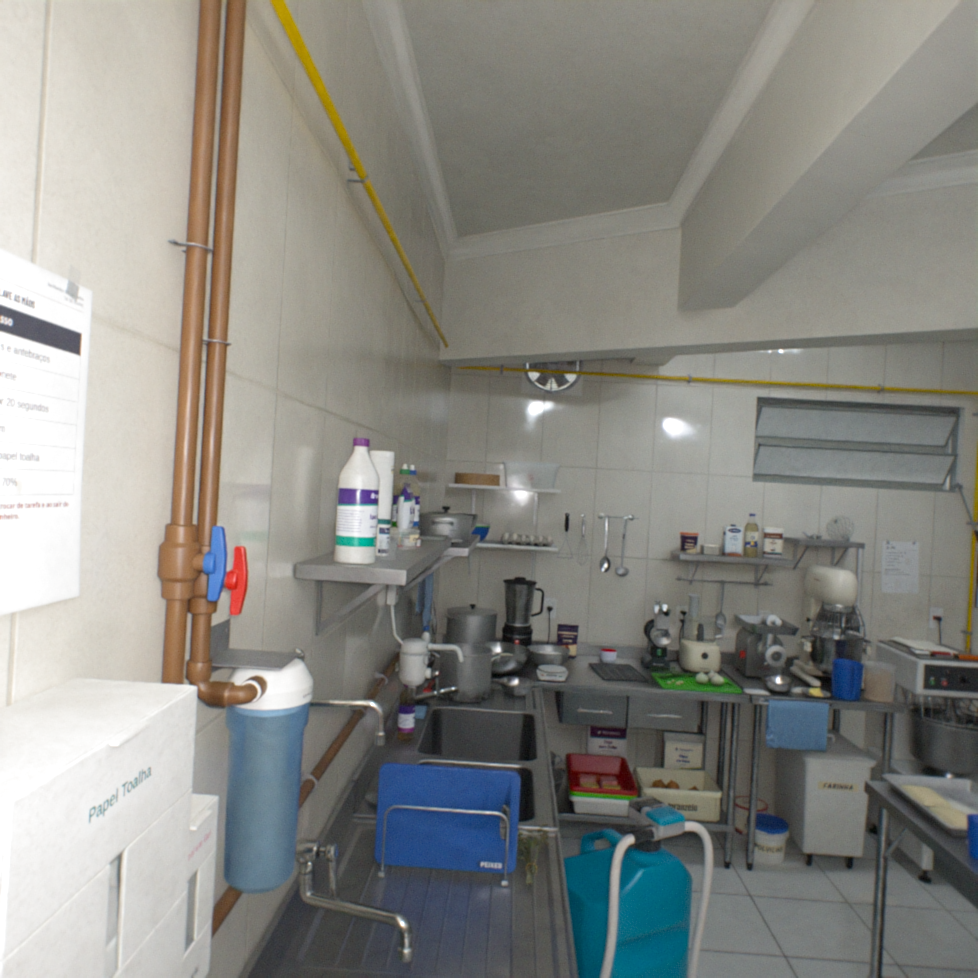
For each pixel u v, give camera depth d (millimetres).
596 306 3284
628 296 3202
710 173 2581
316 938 1551
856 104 1454
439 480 4087
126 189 782
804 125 1730
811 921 3271
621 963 2320
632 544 4368
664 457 4363
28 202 631
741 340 2933
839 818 3716
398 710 2869
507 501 4393
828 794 3713
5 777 493
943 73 1302
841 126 1520
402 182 2420
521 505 4390
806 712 3582
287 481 1385
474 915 1666
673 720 3675
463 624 4056
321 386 1583
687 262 2928
